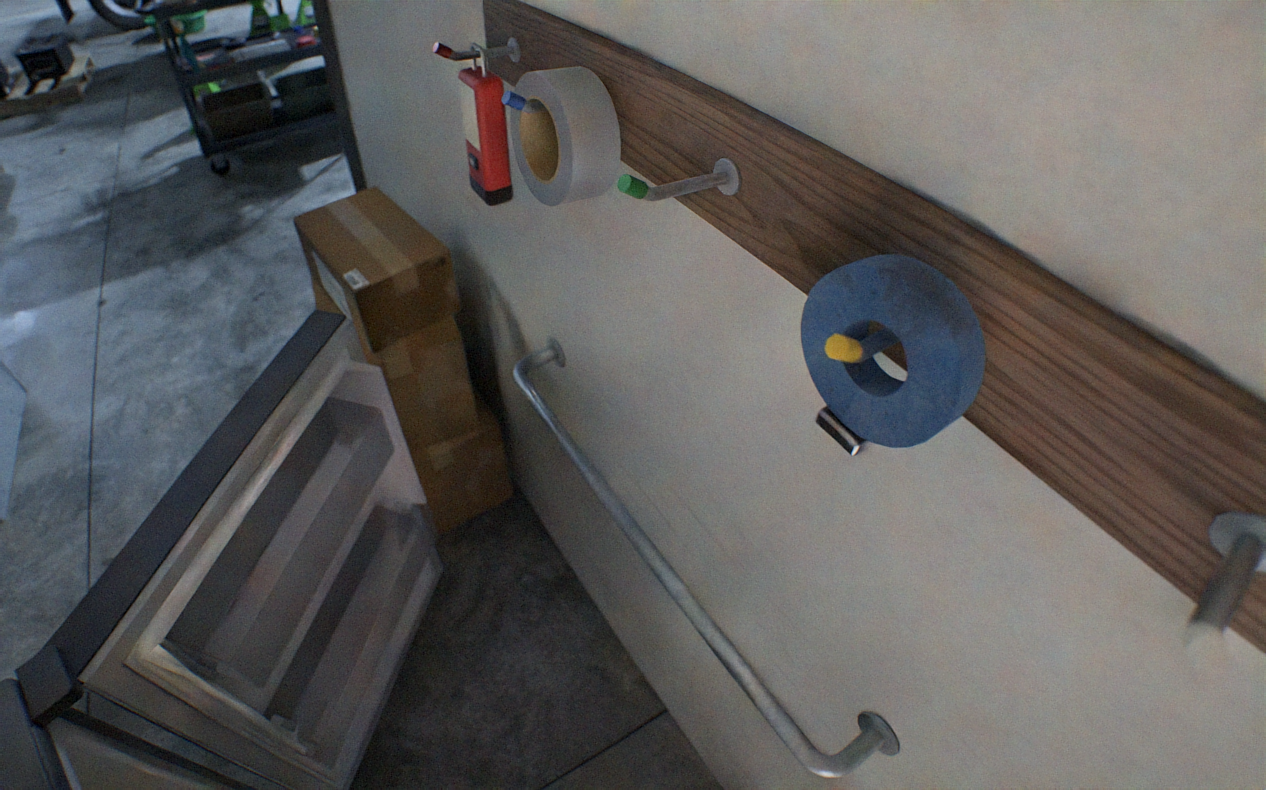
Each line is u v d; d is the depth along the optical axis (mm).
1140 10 211
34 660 465
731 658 604
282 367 798
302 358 812
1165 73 212
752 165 421
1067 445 282
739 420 590
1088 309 258
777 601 644
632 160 551
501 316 1178
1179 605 270
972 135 296
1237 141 199
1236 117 197
